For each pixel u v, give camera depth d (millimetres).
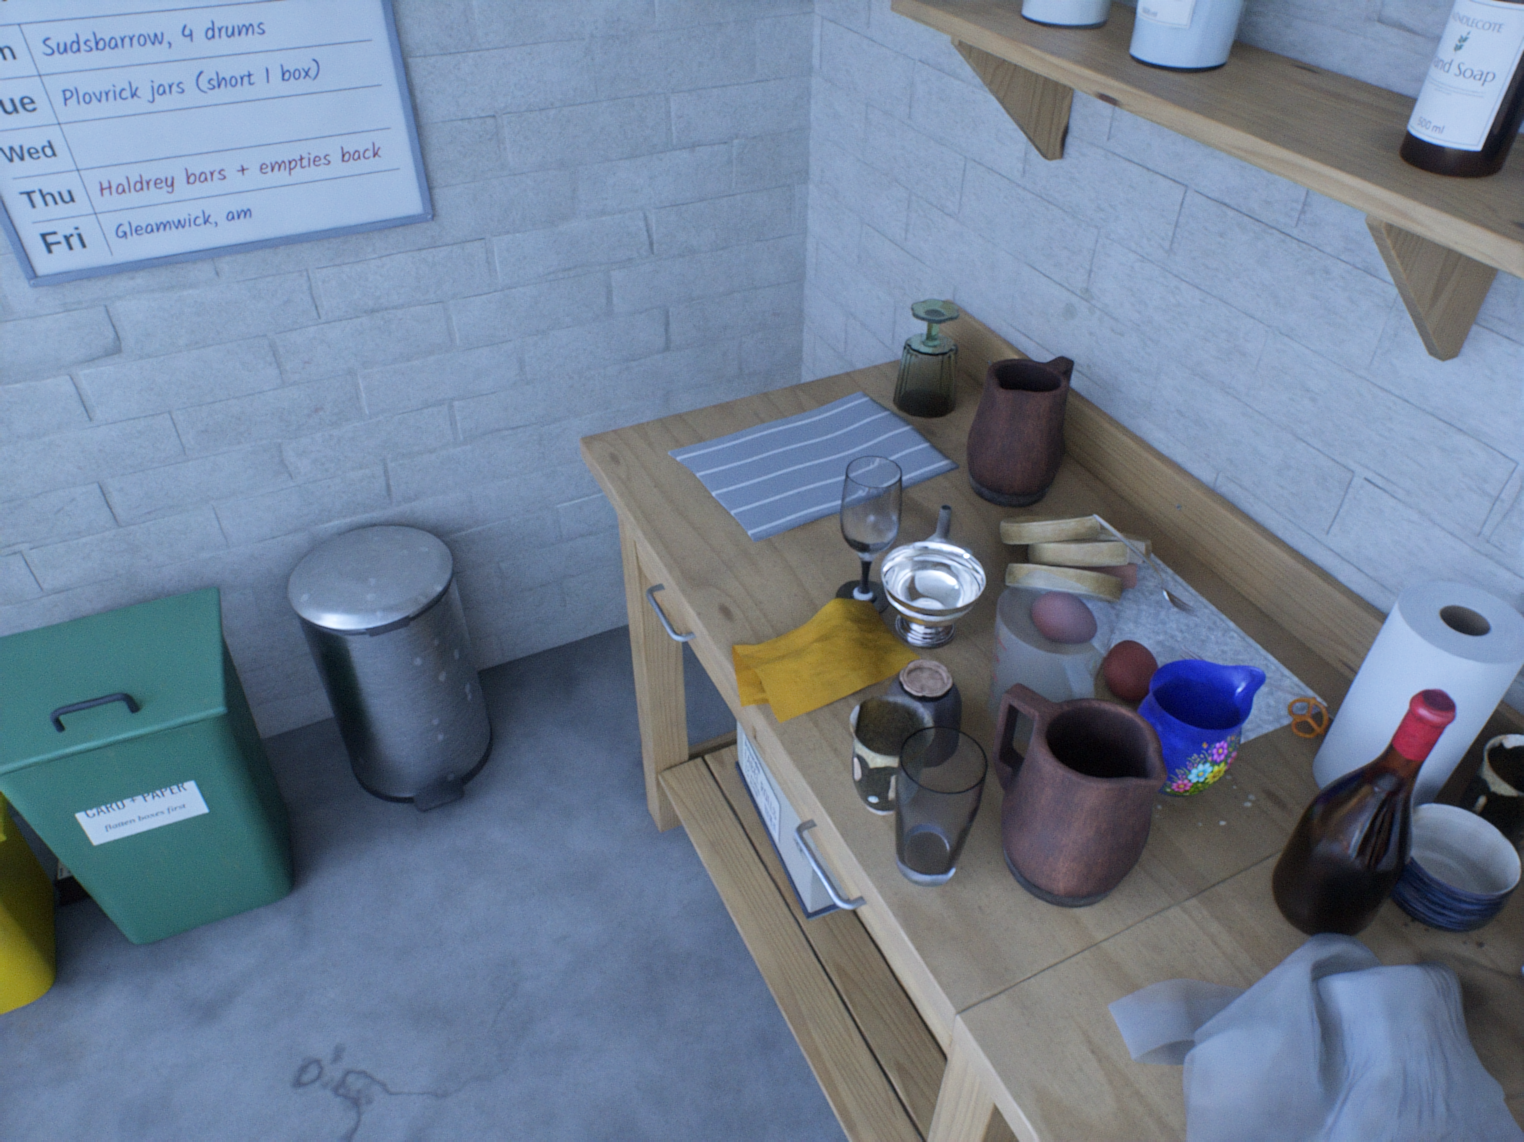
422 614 1906
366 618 1858
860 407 1662
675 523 1441
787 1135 1684
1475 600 984
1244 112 954
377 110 1669
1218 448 1333
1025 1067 883
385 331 1891
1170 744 1036
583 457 1607
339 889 2015
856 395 1689
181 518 1924
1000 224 1595
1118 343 1441
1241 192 1197
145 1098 1720
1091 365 1501
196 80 1541
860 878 1035
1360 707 1032
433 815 2147
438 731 2077
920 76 1670
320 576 1918
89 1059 1767
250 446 1907
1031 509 1472
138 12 1466
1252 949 967
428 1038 1798
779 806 1757
